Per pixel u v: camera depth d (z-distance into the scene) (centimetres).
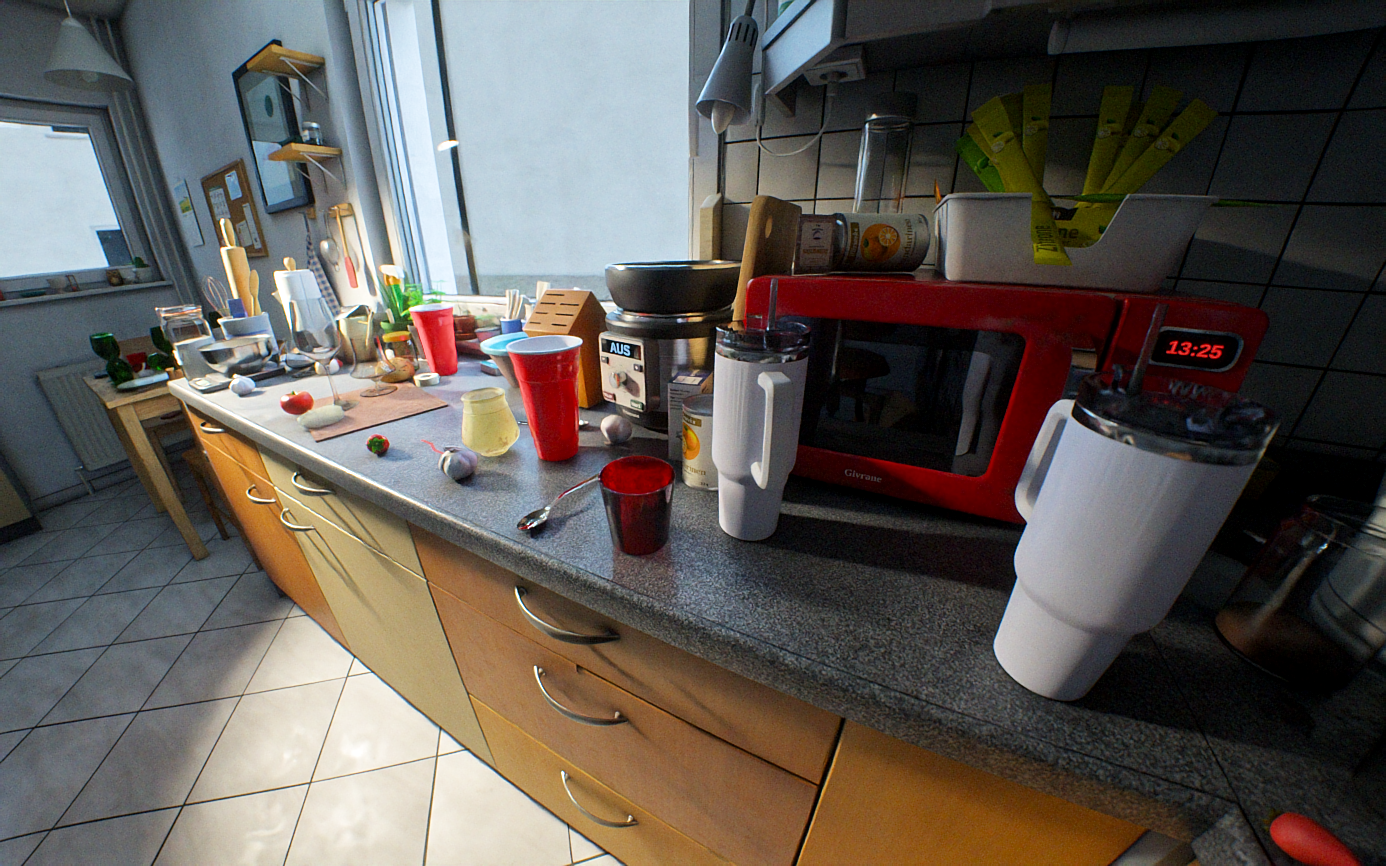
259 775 91.9
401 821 85.8
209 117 162.5
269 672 118.3
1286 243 45.1
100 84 137.7
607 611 40.7
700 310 64.4
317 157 126.3
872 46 51.4
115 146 201.6
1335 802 19.8
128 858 73.3
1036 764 24.8
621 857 72.8
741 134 71.9
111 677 111.7
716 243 78.8
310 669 120.2
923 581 39.1
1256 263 47.1
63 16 168.3
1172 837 23.4
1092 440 22.5
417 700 98.1
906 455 47.6
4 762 86.9
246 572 158.2
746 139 71.9
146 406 143.1
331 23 110.7
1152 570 21.2
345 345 118.6
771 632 34.5
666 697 44.8
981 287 38.7
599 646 47.3
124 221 211.3
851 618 35.5
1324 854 16.8
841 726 35.6
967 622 34.4
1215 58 42.5
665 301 62.3
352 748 99.8
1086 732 25.3
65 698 103.8
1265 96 41.6
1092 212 41.7
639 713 48.8
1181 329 32.0
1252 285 48.0
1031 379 38.9
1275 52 40.0
